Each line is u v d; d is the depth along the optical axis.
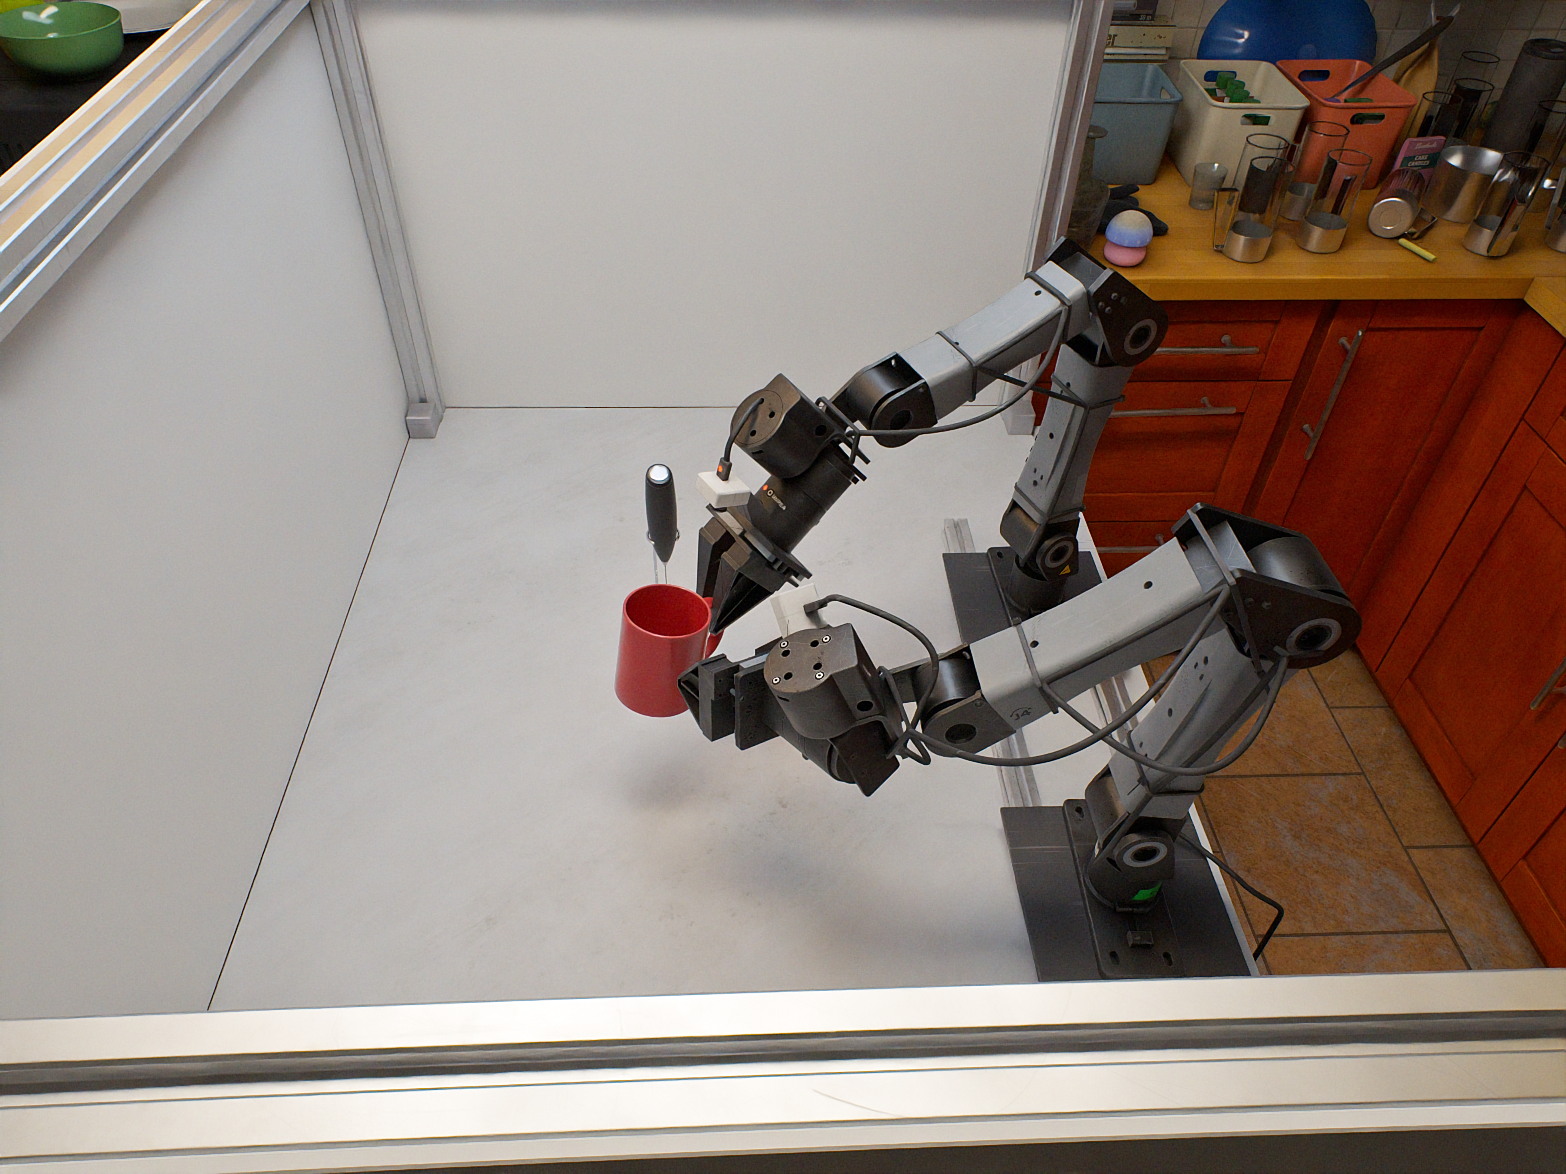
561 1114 0.300
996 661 0.812
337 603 1.302
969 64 1.361
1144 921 1.008
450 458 1.568
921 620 1.353
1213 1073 0.313
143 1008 0.869
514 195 1.445
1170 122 1.866
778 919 1.050
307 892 1.059
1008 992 0.329
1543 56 1.925
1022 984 0.331
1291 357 1.834
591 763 1.180
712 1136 0.297
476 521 1.468
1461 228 1.844
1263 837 2.053
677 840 1.112
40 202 0.696
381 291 1.485
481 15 1.298
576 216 1.468
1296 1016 0.326
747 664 0.890
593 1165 0.294
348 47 1.278
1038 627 0.812
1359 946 1.896
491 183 1.432
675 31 1.319
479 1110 0.300
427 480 1.530
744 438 0.958
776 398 0.956
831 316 1.586
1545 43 1.970
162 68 0.889
